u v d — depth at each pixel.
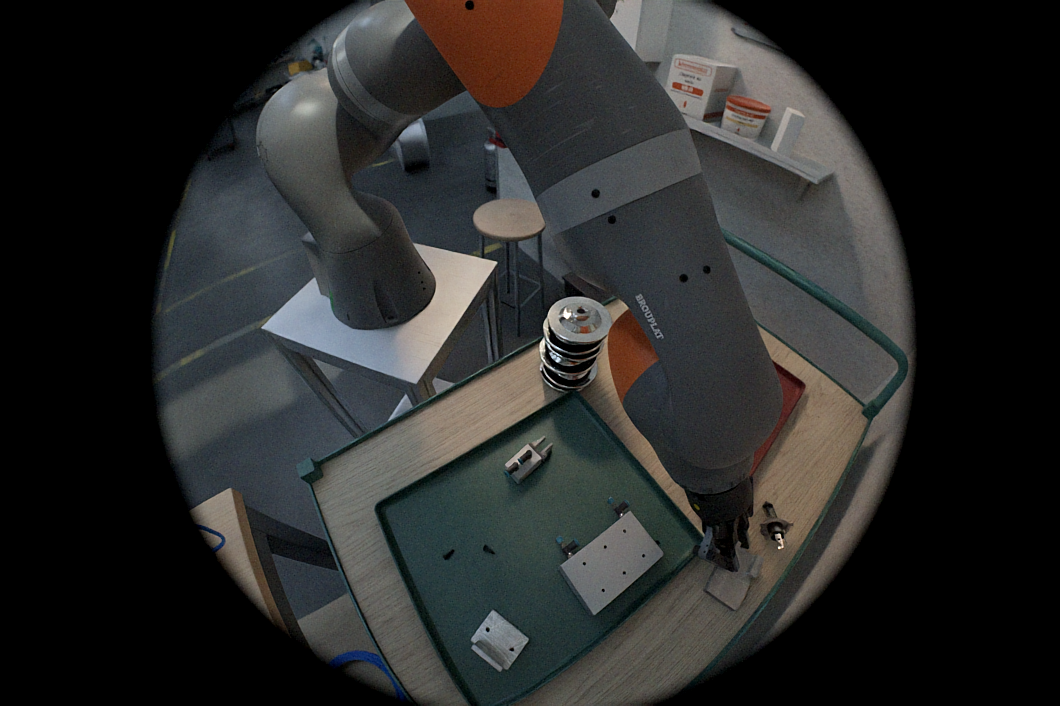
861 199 0.671
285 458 1.306
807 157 0.732
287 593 0.982
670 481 0.495
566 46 0.179
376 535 0.433
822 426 0.555
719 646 0.350
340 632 0.805
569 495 0.477
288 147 0.411
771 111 0.751
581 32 0.177
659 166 0.213
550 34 0.175
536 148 0.228
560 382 0.572
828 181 0.721
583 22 0.175
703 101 0.768
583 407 0.570
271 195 2.841
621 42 0.189
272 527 0.473
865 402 0.829
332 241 0.554
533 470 0.500
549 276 2.000
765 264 0.674
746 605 0.381
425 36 0.283
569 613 0.381
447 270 0.815
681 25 0.802
